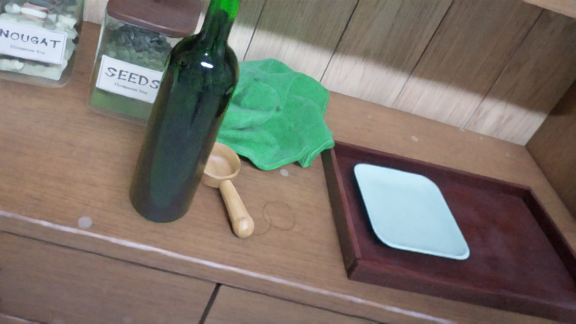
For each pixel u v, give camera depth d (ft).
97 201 1.785
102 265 1.810
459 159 2.690
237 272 1.720
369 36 2.726
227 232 1.838
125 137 2.094
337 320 1.893
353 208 2.105
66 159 1.904
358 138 2.579
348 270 1.834
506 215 2.368
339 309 1.784
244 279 1.733
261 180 2.116
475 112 2.925
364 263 1.791
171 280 1.831
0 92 2.100
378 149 2.549
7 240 1.771
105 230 1.697
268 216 1.961
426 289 1.843
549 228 2.316
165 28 1.946
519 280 2.038
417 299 1.837
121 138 2.082
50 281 1.866
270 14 2.692
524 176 2.737
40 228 1.662
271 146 2.289
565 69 2.763
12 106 2.053
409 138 2.718
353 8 2.653
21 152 1.869
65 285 1.872
